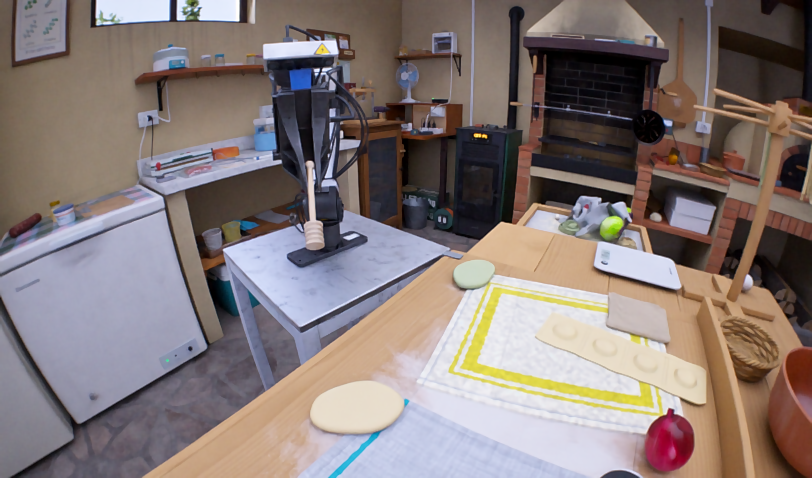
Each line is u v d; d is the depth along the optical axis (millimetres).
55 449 695
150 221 1121
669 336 419
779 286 1379
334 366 418
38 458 612
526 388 372
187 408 1150
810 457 136
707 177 1513
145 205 1085
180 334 1320
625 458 263
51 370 767
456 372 404
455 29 2780
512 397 361
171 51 1428
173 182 1231
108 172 1318
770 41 1274
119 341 1050
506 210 2725
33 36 721
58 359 799
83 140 1150
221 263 1697
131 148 1404
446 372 405
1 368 537
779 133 351
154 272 1172
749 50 1663
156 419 1057
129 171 1426
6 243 688
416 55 2897
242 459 275
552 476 261
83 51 997
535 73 2185
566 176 2105
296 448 298
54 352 784
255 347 883
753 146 1512
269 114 2098
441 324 505
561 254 775
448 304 554
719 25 1489
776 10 1107
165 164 1417
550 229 1040
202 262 1541
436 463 288
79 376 880
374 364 424
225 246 1644
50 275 768
